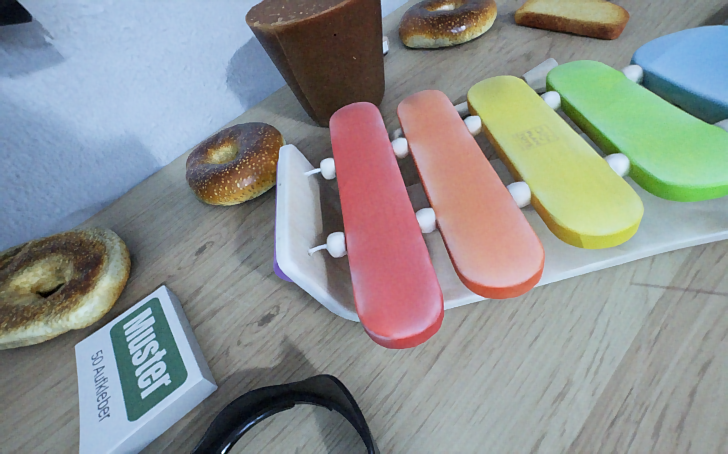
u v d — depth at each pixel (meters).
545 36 0.373
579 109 0.201
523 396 0.172
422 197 0.260
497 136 0.203
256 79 0.443
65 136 0.345
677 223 0.199
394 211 0.184
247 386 0.209
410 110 0.242
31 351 0.268
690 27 0.318
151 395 0.201
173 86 0.386
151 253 0.307
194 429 0.201
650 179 0.161
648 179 0.162
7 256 0.294
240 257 0.278
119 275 0.273
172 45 0.371
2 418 0.239
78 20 0.325
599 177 0.166
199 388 0.203
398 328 0.142
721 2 0.326
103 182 0.378
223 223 0.309
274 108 0.419
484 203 0.173
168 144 0.405
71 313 0.251
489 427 0.167
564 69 0.229
